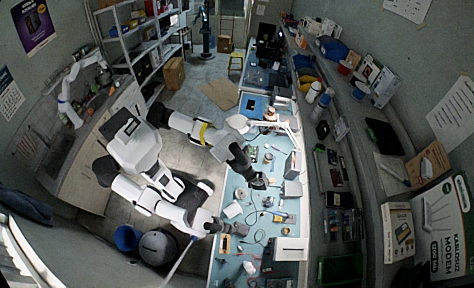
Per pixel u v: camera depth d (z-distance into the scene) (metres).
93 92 1.440
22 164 0.514
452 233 0.084
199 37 4.200
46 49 0.617
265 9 2.481
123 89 1.606
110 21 1.389
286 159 1.200
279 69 2.146
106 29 1.386
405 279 0.106
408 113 0.371
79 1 0.740
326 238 0.452
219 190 1.877
